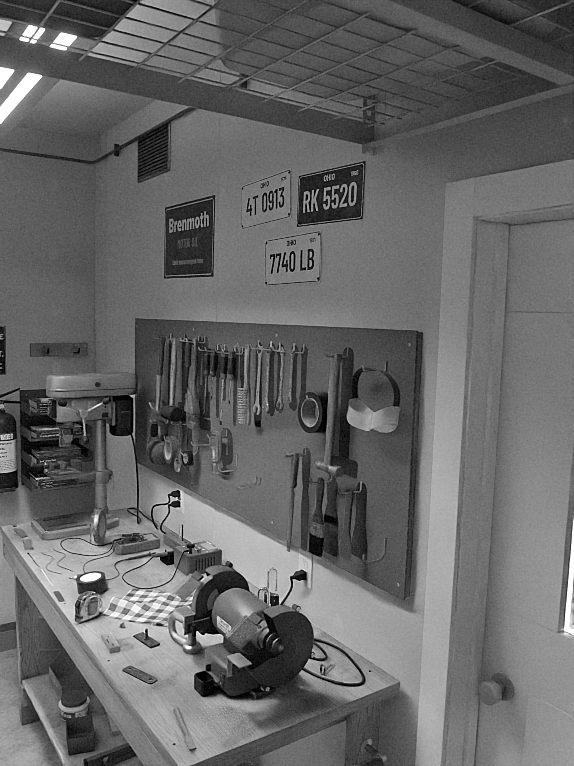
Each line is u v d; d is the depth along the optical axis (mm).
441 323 1522
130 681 1639
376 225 1710
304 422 1849
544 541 1443
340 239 1833
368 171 1726
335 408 1766
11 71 1501
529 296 1450
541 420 1438
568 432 1385
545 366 1424
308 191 1942
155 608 2051
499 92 1304
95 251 3546
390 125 1564
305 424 1844
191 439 2605
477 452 1516
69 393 2663
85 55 1172
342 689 1630
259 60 1207
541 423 1438
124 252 3192
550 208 1291
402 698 1699
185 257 2635
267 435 2142
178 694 1589
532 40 1042
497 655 1559
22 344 3387
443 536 1543
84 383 2694
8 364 3358
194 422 2467
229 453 2355
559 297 1389
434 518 1565
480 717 1608
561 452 1400
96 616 1989
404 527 1635
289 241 2033
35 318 3411
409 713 1680
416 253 1597
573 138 1243
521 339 1472
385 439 1679
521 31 1048
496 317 1487
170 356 2737
